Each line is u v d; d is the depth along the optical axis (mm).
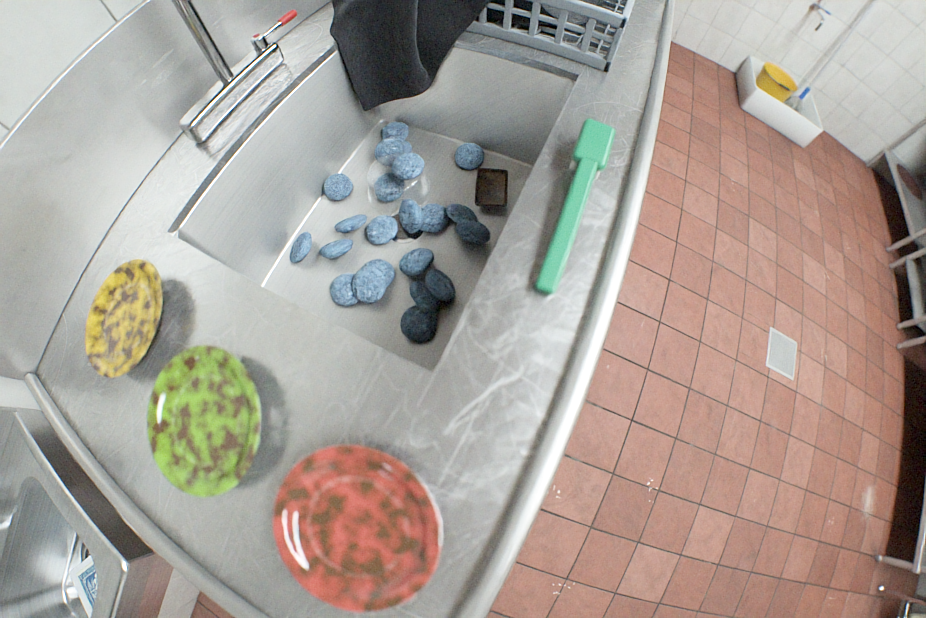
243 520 262
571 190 342
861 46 1113
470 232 590
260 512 266
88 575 298
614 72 456
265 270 595
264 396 300
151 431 255
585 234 358
